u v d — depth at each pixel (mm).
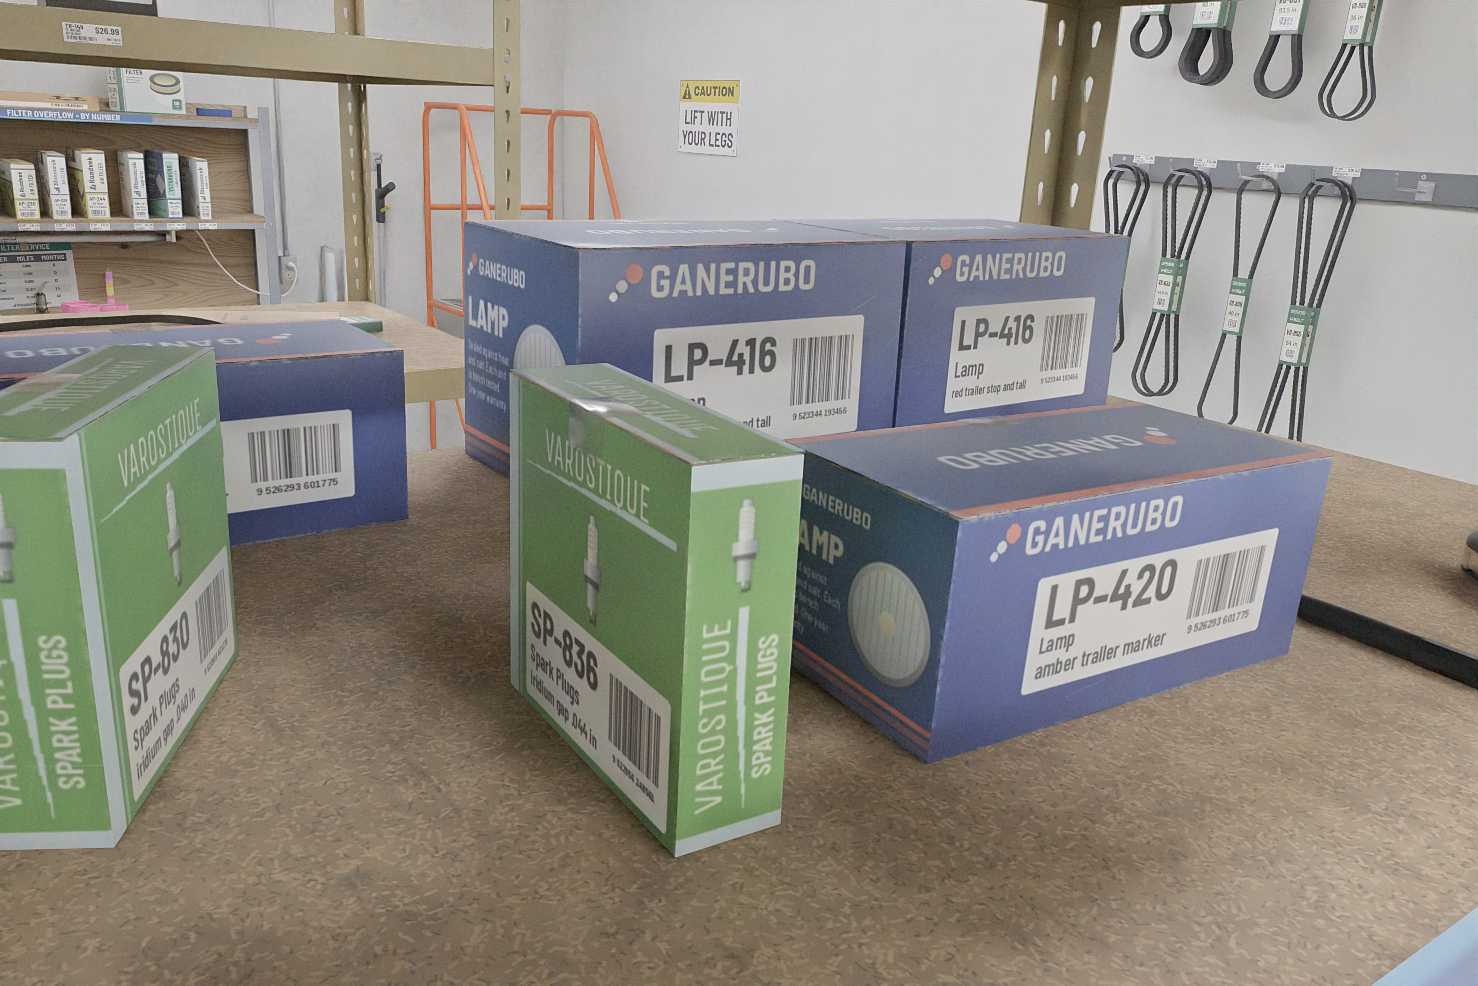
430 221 4538
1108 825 316
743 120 3918
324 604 427
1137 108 2739
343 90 1991
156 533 306
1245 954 268
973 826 312
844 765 338
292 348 486
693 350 546
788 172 3771
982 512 322
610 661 308
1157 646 384
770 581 281
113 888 268
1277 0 2376
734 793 294
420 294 4698
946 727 339
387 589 444
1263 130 2506
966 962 260
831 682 377
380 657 389
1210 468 380
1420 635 457
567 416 312
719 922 268
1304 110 2431
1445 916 286
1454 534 586
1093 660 368
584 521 311
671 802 287
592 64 4629
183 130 4015
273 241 4014
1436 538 578
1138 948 268
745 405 574
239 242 4223
